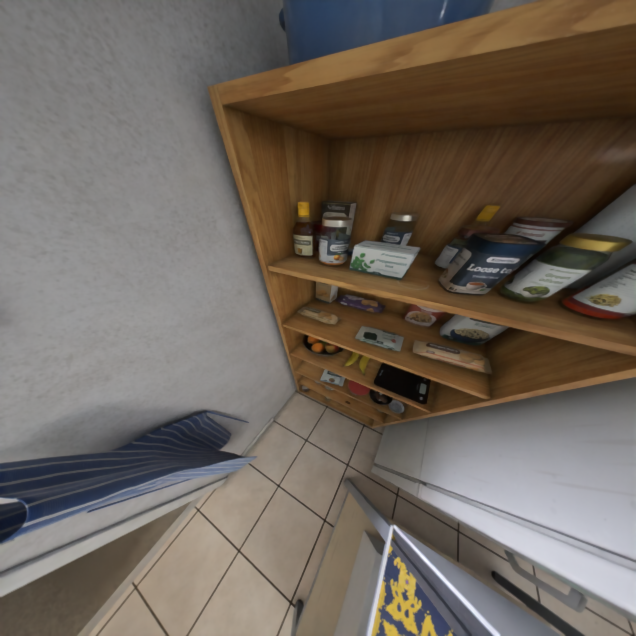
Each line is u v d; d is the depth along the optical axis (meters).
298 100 0.211
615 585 0.226
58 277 0.211
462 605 0.250
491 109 0.231
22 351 0.215
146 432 0.432
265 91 0.199
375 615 0.373
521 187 0.342
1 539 0.170
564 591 0.836
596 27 0.110
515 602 0.704
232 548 0.925
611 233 0.283
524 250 0.250
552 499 0.319
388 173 0.413
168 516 1.010
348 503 0.917
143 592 0.824
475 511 0.428
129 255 0.253
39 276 0.200
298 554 0.912
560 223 0.306
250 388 0.798
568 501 0.300
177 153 0.243
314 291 0.763
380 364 0.834
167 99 0.213
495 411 0.528
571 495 0.301
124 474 0.278
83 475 0.261
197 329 0.409
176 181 0.256
